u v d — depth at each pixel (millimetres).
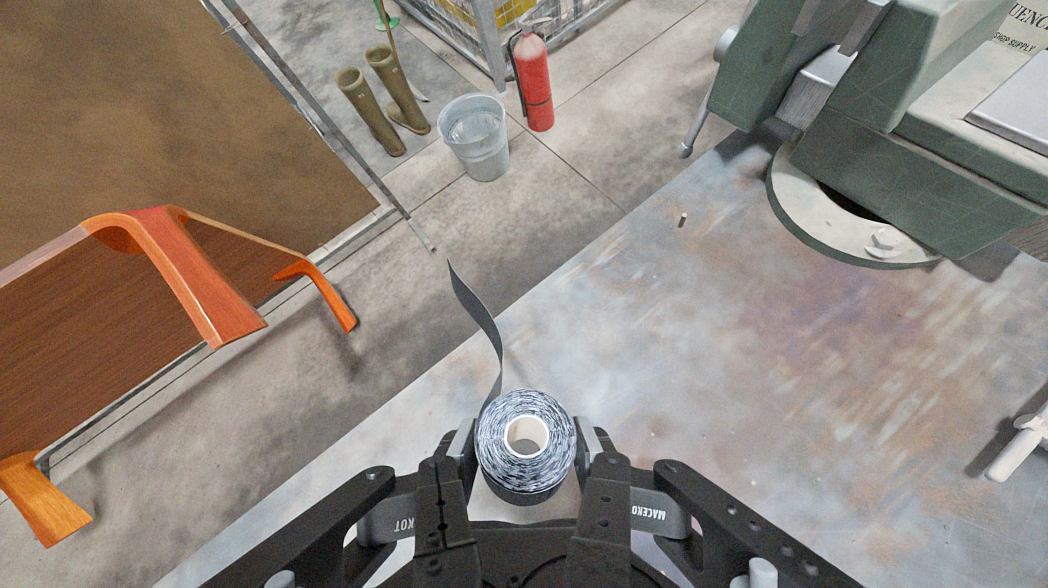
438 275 1451
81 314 810
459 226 1531
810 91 319
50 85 730
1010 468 241
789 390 300
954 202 267
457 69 1960
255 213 1153
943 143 251
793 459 281
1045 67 238
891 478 266
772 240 354
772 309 328
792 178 351
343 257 1572
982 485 256
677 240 371
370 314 1432
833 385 296
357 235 1446
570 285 372
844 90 268
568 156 1583
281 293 1551
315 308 1489
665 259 365
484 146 1393
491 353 357
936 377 286
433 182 1658
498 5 1739
